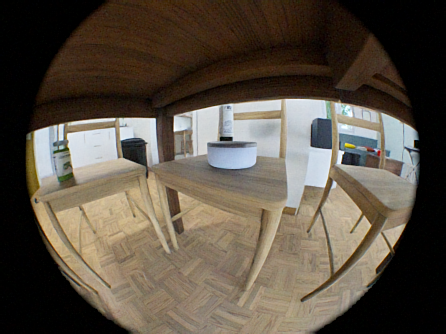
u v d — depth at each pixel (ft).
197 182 0.767
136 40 0.282
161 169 1.045
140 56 0.432
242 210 0.683
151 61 0.526
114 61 0.357
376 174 0.531
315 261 0.955
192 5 0.165
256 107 2.391
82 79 0.294
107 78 0.491
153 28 0.247
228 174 0.919
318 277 0.653
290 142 2.143
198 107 1.091
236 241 1.742
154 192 3.477
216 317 0.424
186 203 2.995
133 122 6.864
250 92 0.794
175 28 0.293
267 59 0.486
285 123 1.562
